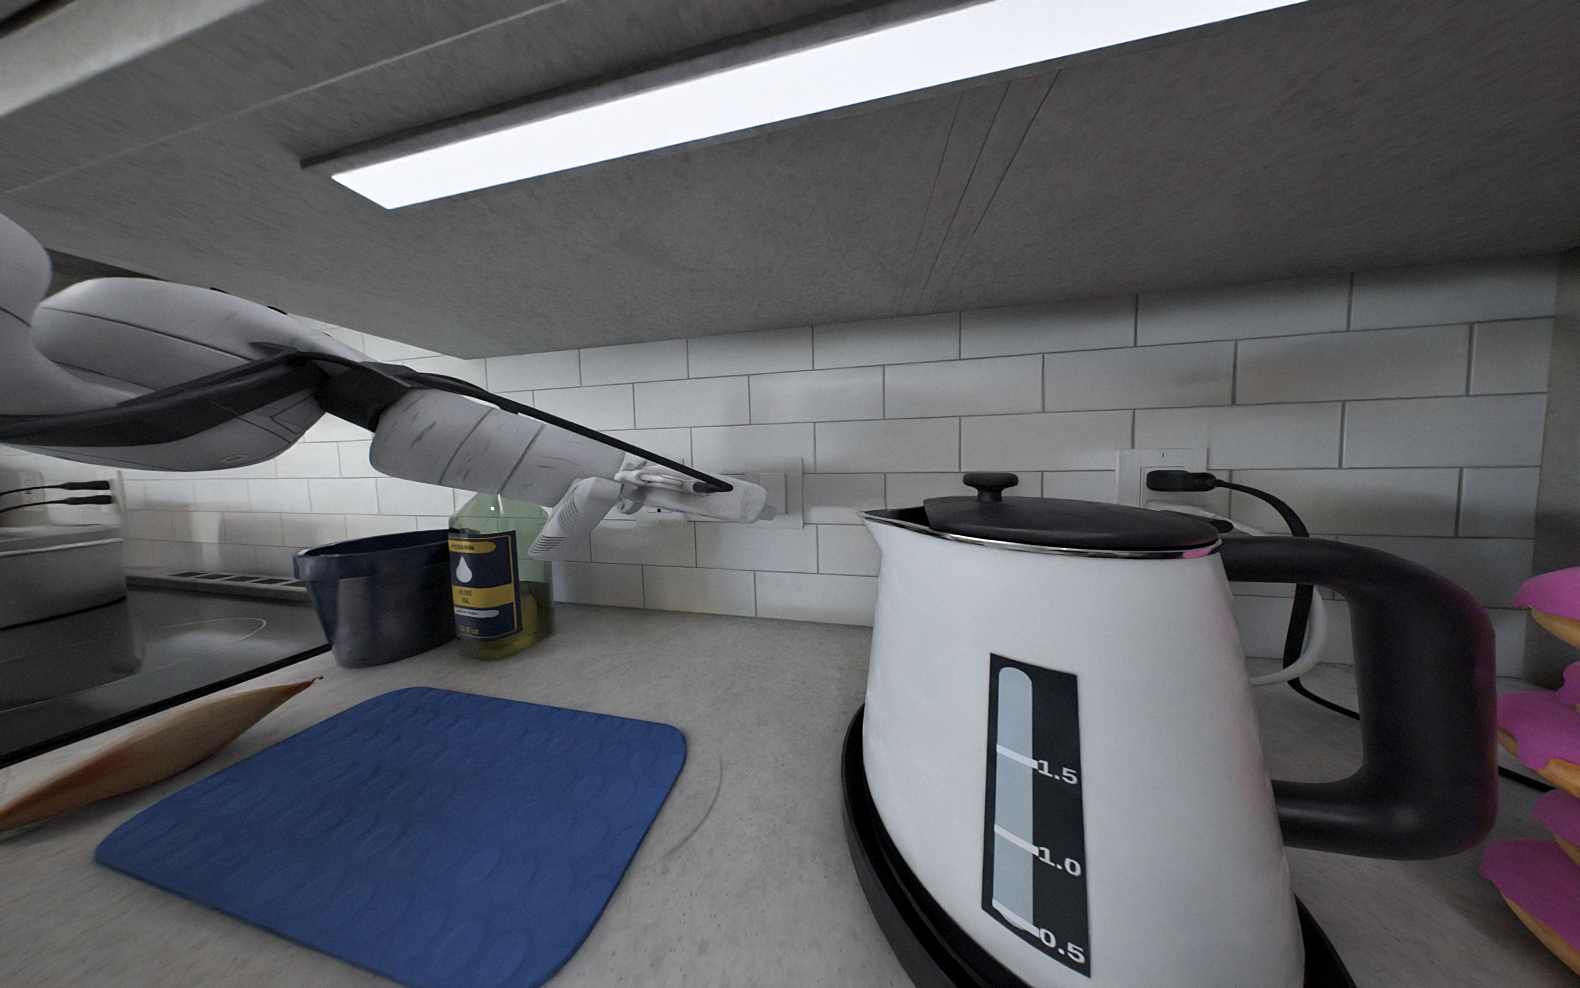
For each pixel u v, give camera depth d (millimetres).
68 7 106
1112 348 306
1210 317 290
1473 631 104
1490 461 261
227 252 225
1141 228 215
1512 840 135
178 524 603
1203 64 126
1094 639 98
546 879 142
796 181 175
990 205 194
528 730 223
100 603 443
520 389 438
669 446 400
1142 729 94
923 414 341
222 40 98
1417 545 272
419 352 469
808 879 144
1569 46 122
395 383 154
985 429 331
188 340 124
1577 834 115
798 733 221
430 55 120
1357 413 275
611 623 382
